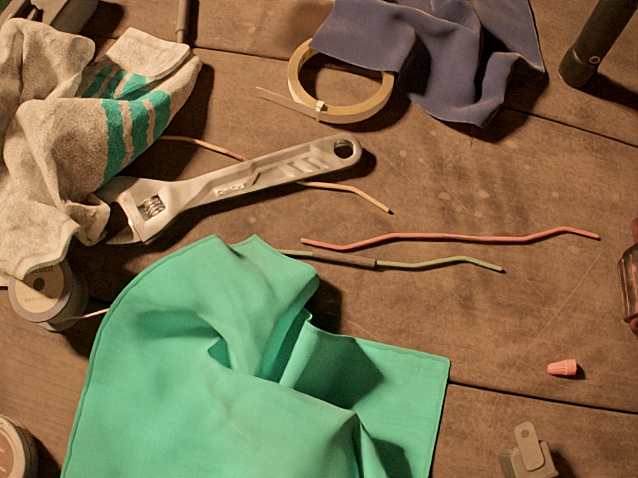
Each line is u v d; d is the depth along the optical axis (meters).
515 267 0.395
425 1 0.469
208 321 0.349
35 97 0.397
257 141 0.423
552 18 0.473
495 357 0.375
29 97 0.391
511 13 0.468
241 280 0.344
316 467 0.309
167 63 0.426
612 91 0.449
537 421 0.361
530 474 0.324
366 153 0.421
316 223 0.403
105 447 0.344
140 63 0.436
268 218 0.404
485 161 0.421
